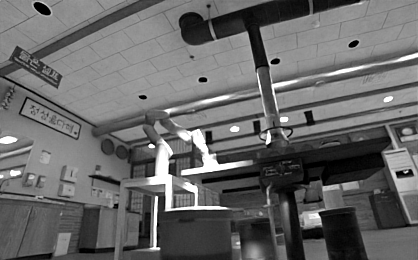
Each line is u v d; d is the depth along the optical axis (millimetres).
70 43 2548
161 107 4262
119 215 1254
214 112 4570
